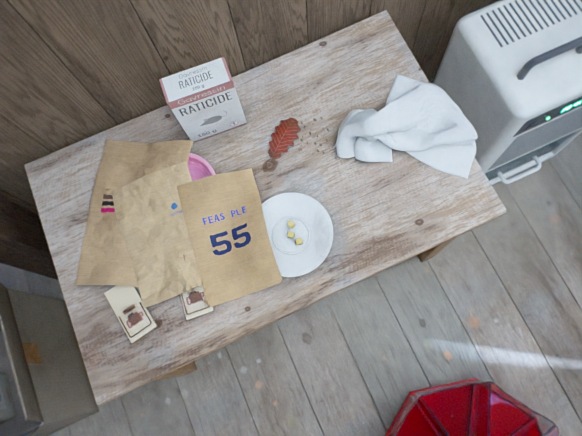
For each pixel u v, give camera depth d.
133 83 0.871
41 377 1.020
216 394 1.197
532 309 1.218
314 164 0.875
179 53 0.851
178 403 1.196
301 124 0.898
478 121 0.962
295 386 1.193
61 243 0.856
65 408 1.057
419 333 1.214
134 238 0.839
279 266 0.810
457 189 0.849
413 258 1.267
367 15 0.993
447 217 0.836
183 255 0.828
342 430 1.161
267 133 0.896
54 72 0.768
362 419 1.166
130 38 0.773
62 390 1.077
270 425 1.172
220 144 0.895
